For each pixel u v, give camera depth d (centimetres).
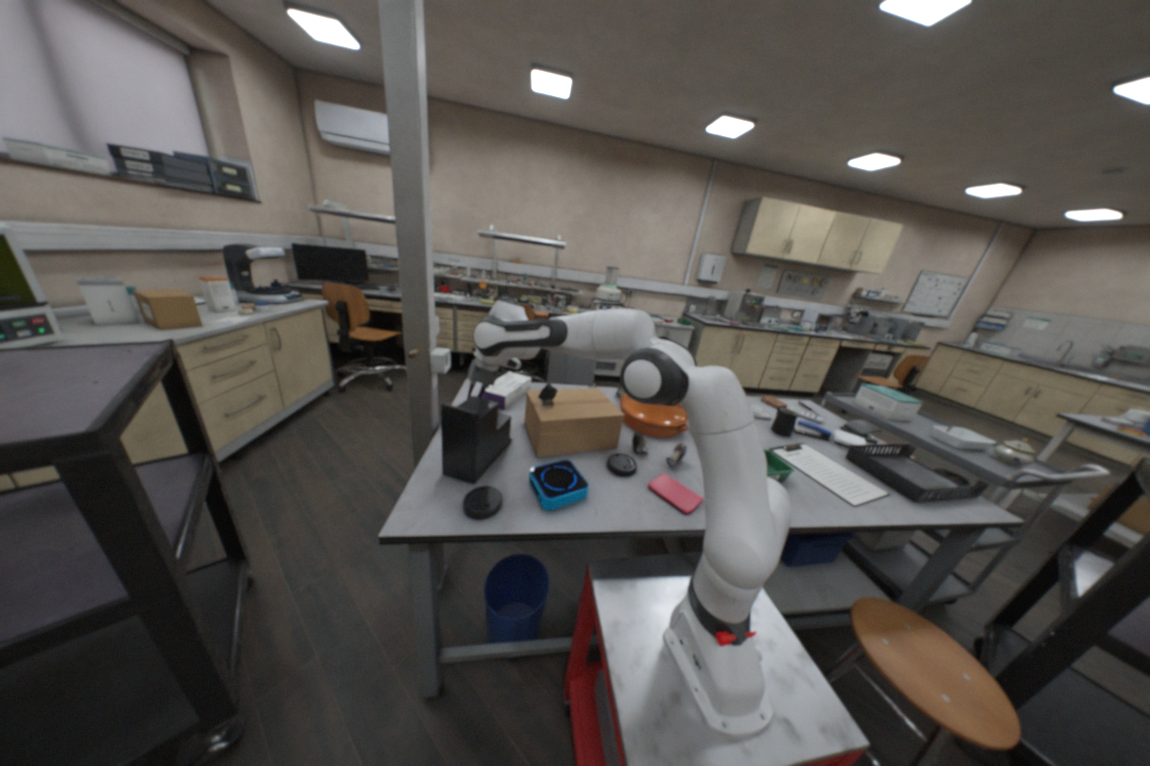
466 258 348.4
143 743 73.8
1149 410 324.1
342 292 247.7
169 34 201.6
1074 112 190.4
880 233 379.5
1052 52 150.2
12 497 78.1
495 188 332.3
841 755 54.9
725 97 227.8
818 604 125.3
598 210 354.6
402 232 82.5
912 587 124.7
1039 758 93.5
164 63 202.6
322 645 109.9
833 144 276.9
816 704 59.1
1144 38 136.5
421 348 94.6
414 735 93.2
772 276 414.3
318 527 151.5
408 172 77.8
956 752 105.9
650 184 352.2
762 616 73.2
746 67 192.1
